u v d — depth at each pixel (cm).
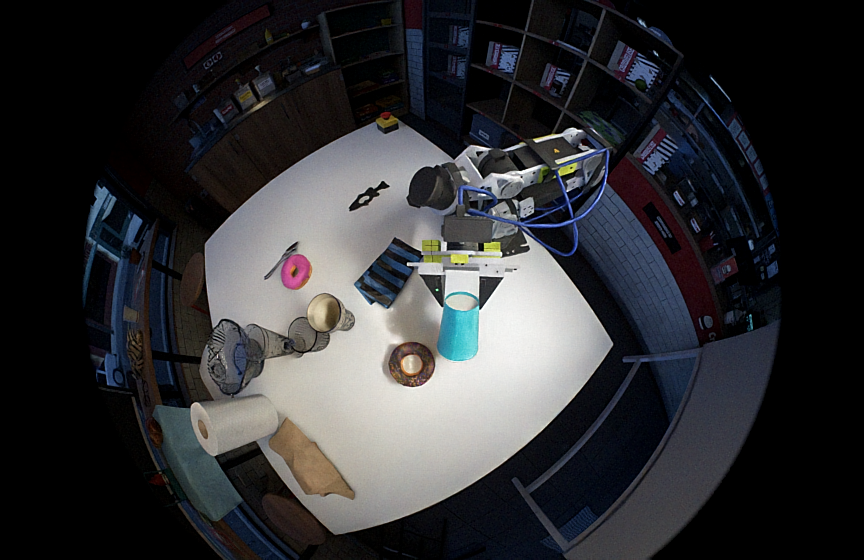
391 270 52.0
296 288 48.7
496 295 51.2
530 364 46.0
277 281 51.6
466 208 30.8
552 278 52.8
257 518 32.1
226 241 56.2
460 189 26.3
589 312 49.9
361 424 41.2
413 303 50.4
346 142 69.9
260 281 51.5
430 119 191.1
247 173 117.1
